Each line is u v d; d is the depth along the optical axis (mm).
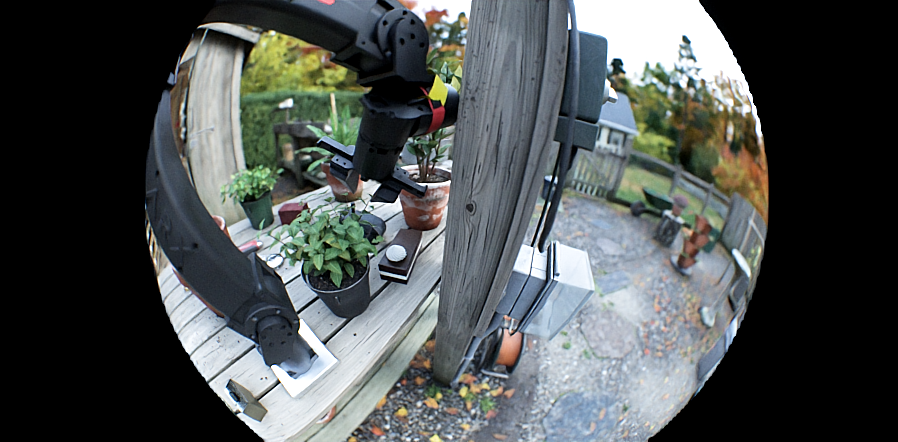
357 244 187
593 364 661
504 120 182
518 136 182
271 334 86
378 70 146
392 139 176
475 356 786
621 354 656
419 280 329
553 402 506
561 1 91
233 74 710
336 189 523
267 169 367
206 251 50
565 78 145
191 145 391
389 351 536
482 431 405
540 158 152
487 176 212
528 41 141
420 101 176
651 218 2710
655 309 901
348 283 209
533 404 516
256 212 328
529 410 489
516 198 206
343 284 206
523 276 246
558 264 230
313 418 74
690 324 575
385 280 316
